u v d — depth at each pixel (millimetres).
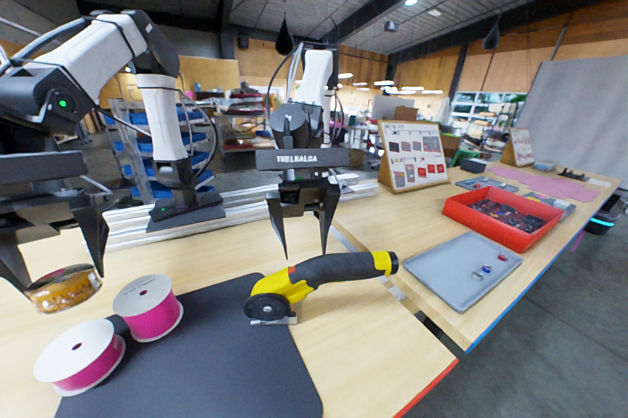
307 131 323
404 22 9965
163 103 428
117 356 264
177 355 279
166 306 299
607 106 1562
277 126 295
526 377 961
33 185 206
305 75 434
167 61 400
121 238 460
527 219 698
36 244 461
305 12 9048
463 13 8933
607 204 2324
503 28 8768
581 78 1659
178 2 7870
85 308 330
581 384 930
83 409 215
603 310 1328
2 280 362
